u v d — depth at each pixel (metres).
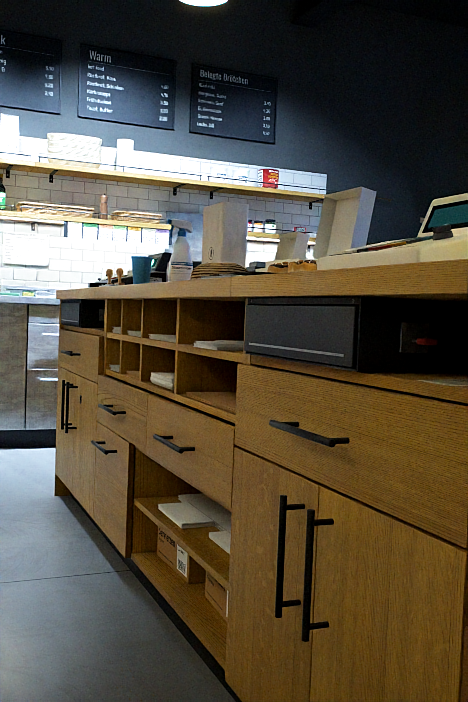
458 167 6.418
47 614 2.103
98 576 2.415
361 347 1.113
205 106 5.514
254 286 1.396
